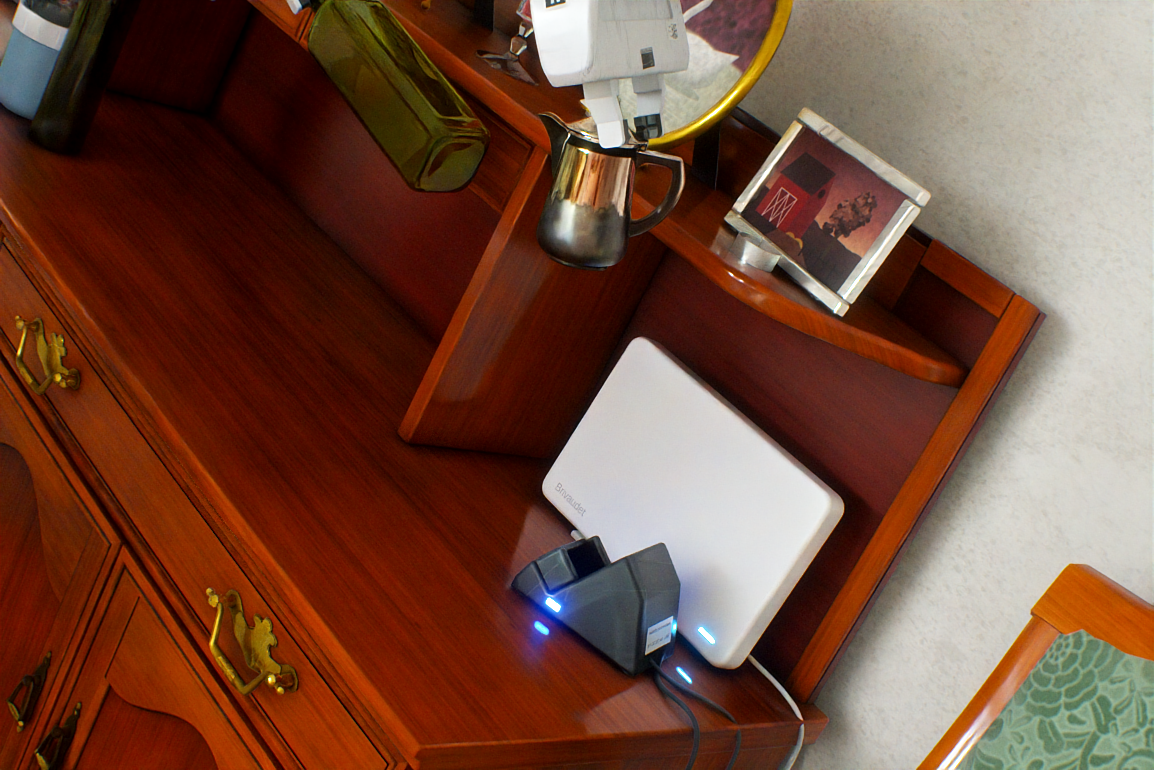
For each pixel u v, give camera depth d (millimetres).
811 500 1380
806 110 1388
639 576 1330
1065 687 1162
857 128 1534
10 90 1822
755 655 1483
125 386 1417
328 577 1246
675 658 1401
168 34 2097
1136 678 1138
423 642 1226
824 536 1385
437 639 1240
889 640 1450
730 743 1349
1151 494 1298
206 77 2165
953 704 1399
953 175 1457
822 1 1578
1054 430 1363
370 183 1939
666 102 1462
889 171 1298
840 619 1416
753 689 1418
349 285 1859
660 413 1499
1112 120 1356
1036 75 1410
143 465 1409
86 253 1582
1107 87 1362
